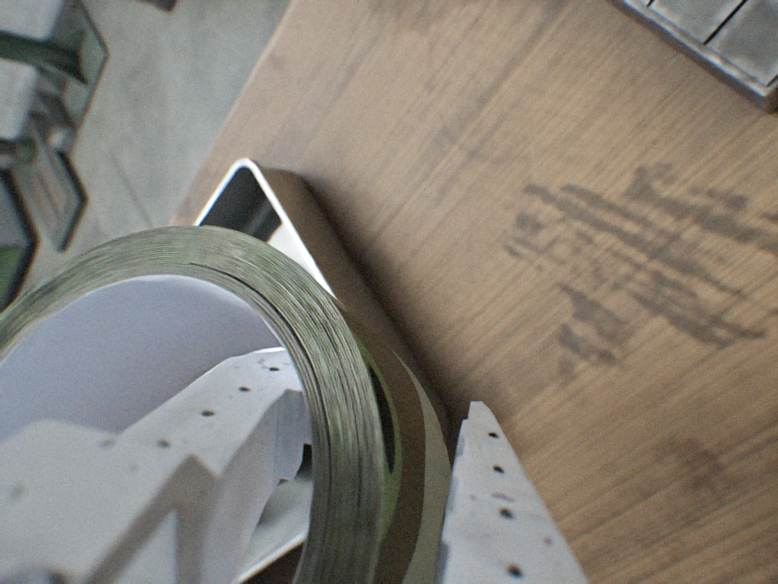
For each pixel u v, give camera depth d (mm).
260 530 334
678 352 190
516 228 223
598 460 209
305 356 94
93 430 57
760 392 176
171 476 52
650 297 194
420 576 102
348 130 274
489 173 229
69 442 54
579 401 212
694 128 183
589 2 201
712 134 180
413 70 248
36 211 2668
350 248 278
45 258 2638
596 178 203
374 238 268
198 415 80
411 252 255
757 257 175
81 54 2264
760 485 178
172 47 1900
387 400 94
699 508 189
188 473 55
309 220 269
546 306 217
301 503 310
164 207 1990
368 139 266
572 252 210
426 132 246
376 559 78
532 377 223
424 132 247
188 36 1840
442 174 243
